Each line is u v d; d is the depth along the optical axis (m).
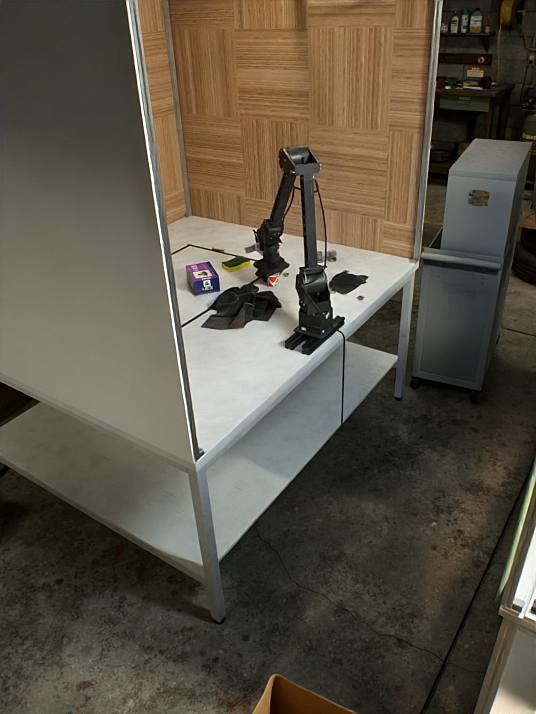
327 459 2.536
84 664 1.790
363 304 2.184
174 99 2.810
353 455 2.550
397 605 1.923
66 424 2.443
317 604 1.940
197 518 1.638
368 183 2.469
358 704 1.657
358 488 2.382
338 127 2.426
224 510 2.006
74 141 1.178
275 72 2.469
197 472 1.529
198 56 2.644
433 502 2.299
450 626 1.849
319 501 2.331
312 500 2.337
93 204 1.236
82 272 1.373
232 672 1.754
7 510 2.352
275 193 2.760
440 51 5.759
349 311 2.142
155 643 1.843
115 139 1.110
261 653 1.802
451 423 2.703
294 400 2.521
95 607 1.961
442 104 5.383
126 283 1.297
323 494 2.362
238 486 2.100
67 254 1.373
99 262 1.317
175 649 1.823
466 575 2.008
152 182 1.110
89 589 2.023
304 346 1.891
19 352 1.749
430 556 2.083
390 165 2.377
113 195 1.187
